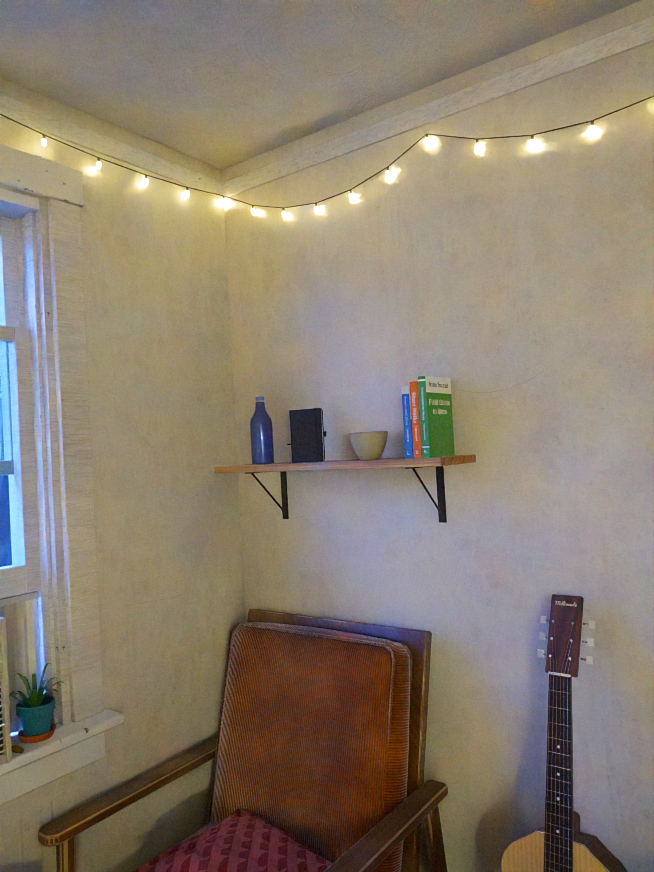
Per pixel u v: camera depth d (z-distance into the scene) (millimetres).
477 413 1669
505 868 1416
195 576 1986
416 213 1762
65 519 1642
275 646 1796
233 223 2149
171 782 1873
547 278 1563
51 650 1630
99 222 1789
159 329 1931
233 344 2156
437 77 1695
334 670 1668
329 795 1586
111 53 1521
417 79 1700
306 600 1996
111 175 1828
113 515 1772
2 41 1457
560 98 1540
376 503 1847
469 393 1681
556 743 1402
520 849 1406
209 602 2025
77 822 1533
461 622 1703
